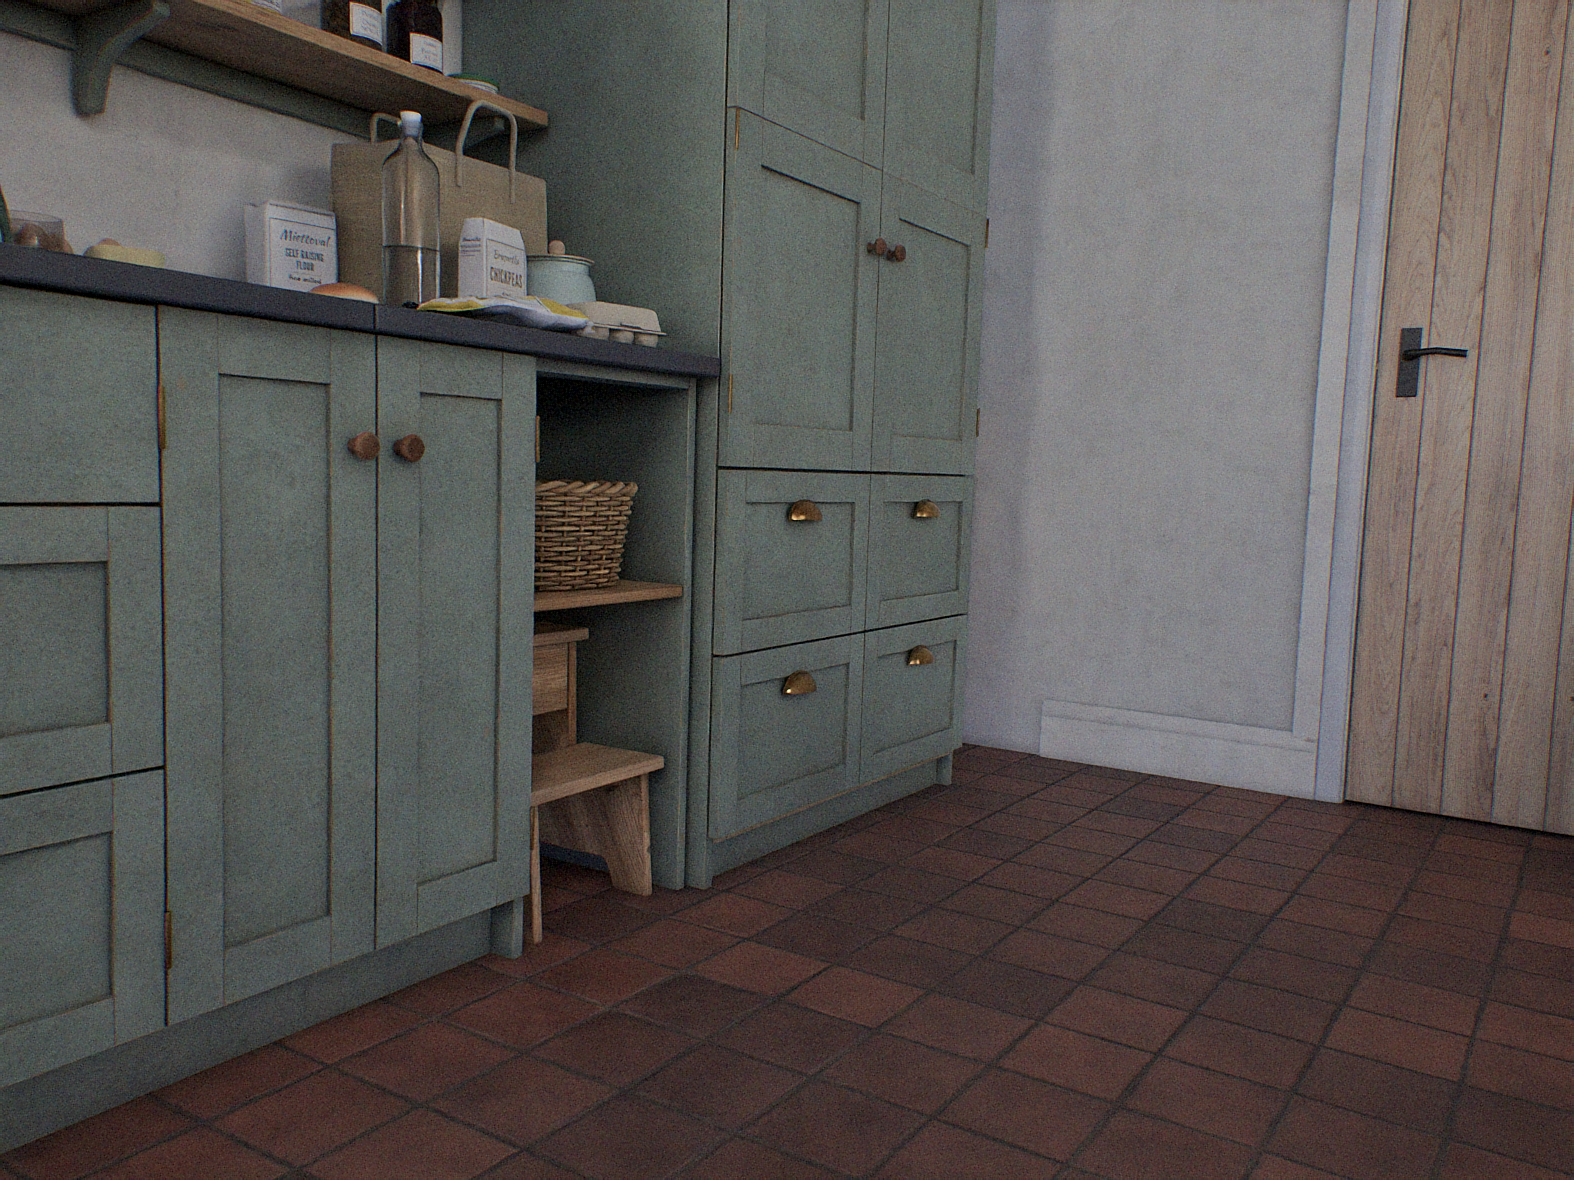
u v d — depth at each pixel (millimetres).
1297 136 2934
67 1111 1388
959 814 2750
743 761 2245
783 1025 1679
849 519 2489
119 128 1883
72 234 1838
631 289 2209
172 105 1946
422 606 1656
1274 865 2461
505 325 1699
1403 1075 1605
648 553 2184
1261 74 2968
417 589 1637
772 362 2223
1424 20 2786
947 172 2701
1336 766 2960
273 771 1491
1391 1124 1481
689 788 2208
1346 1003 1819
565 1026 1657
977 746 3450
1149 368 3148
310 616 1516
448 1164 1329
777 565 2287
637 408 2177
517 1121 1418
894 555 2656
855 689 2546
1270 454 3006
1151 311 3137
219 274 2027
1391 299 2850
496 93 2270
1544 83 2675
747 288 2129
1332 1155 1408
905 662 2736
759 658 2248
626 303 2217
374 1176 1305
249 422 1430
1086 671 3285
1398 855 2560
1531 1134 1475
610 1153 1358
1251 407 3023
